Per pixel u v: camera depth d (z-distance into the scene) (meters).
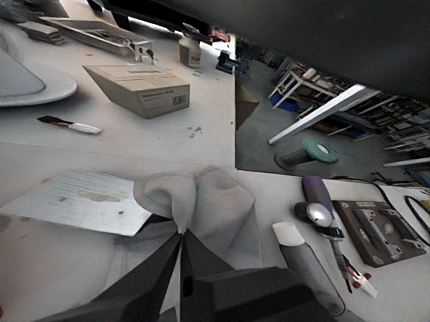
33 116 0.132
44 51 0.201
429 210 0.304
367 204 0.218
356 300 0.125
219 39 0.833
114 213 0.085
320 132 2.486
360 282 0.132
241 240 0.119
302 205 0.152
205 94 0.296
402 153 3.747
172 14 0.530
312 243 0.148
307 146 1.010
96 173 0.096
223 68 0.446
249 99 0.960
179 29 0.436
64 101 0.156
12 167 0.101
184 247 0.064
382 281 0.148
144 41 0.320
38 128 0.126
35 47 0.200
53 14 0.262
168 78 0.175
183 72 0.333
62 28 0.237
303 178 0.208
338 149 2.244
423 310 0.142
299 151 1.198
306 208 0.144
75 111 0.152
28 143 0.115
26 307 0.068
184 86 0.184
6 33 0.122
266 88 3.190
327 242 0.156
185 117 0.216
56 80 0.155
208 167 0.158
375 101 5.684
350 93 0.793
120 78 0.138
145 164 0.140
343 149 2.326
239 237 0.121
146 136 0.164
